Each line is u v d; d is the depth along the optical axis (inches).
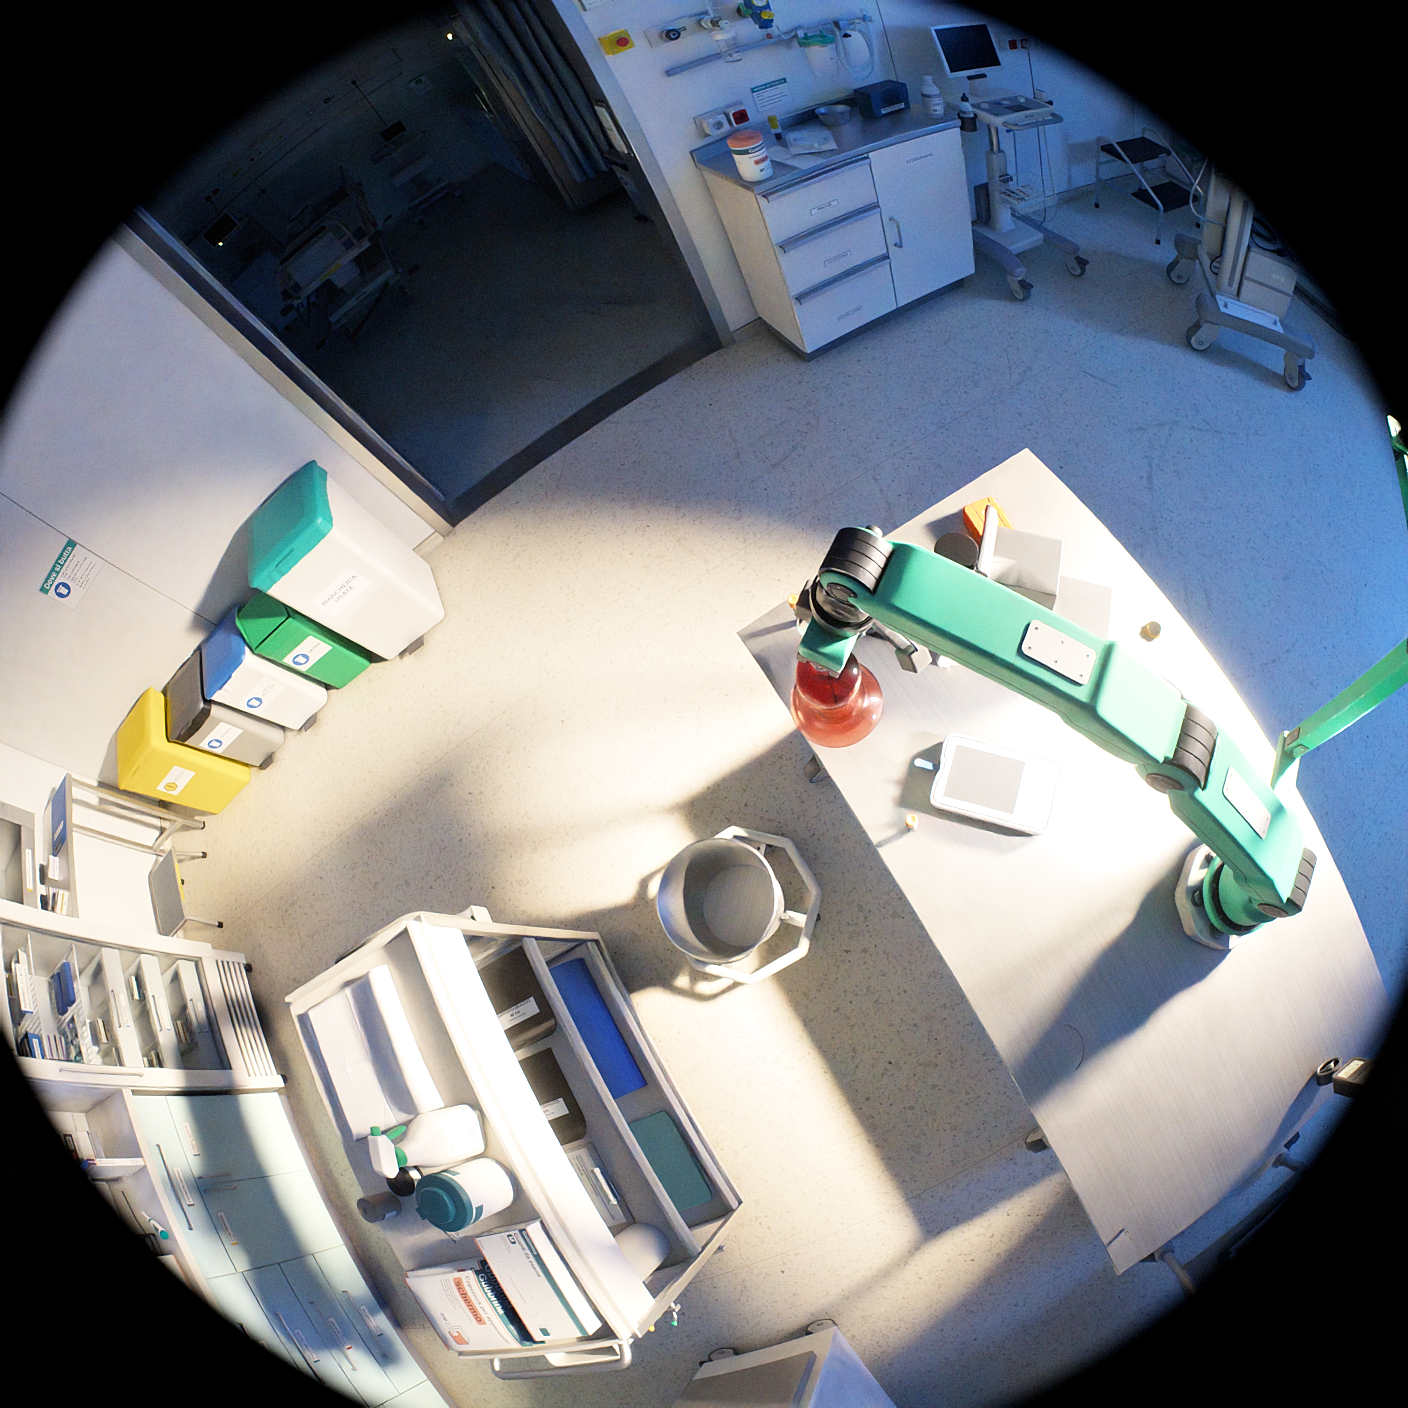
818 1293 56.97
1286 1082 24.72
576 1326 30.89
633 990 76.01
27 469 50.55
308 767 103.43
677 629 88.73
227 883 103.26
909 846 38.24
